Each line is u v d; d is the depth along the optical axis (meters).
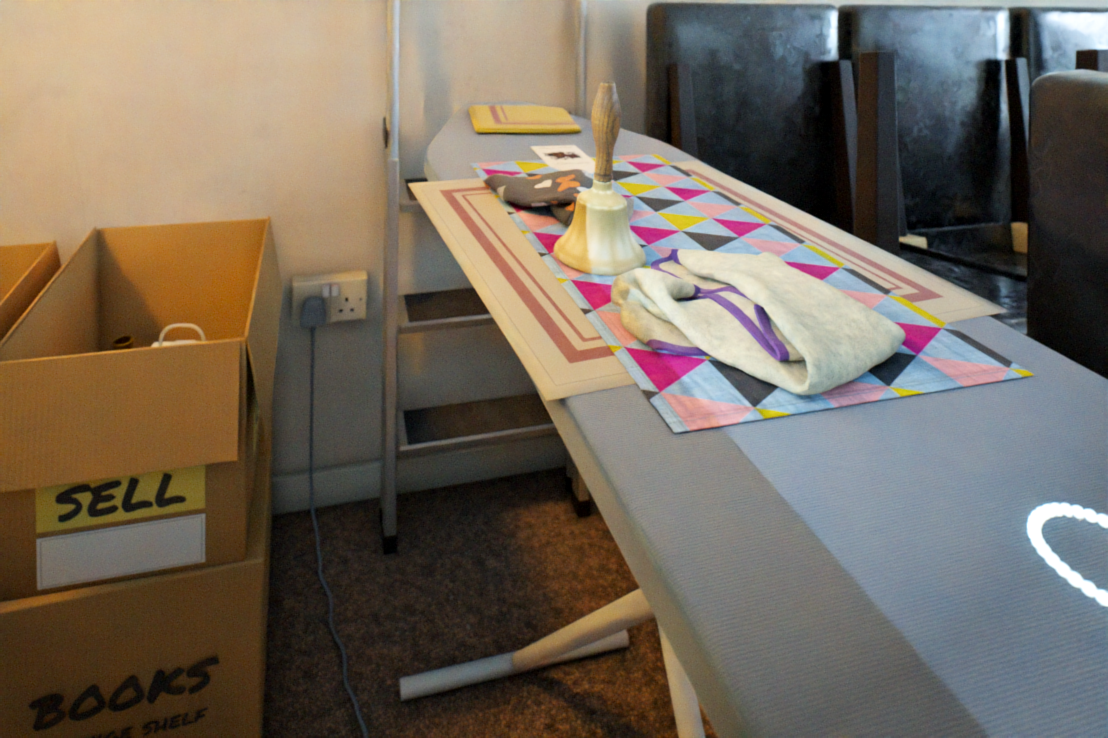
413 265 1.417
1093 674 0.260
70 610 0.847
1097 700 0.250
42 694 0.846
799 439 0.383
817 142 1.444
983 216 1.546
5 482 0.807
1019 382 0.442
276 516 1.367
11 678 0.836
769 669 0.258
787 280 0.498
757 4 1.434
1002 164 1.565
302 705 1.026
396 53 1.325
